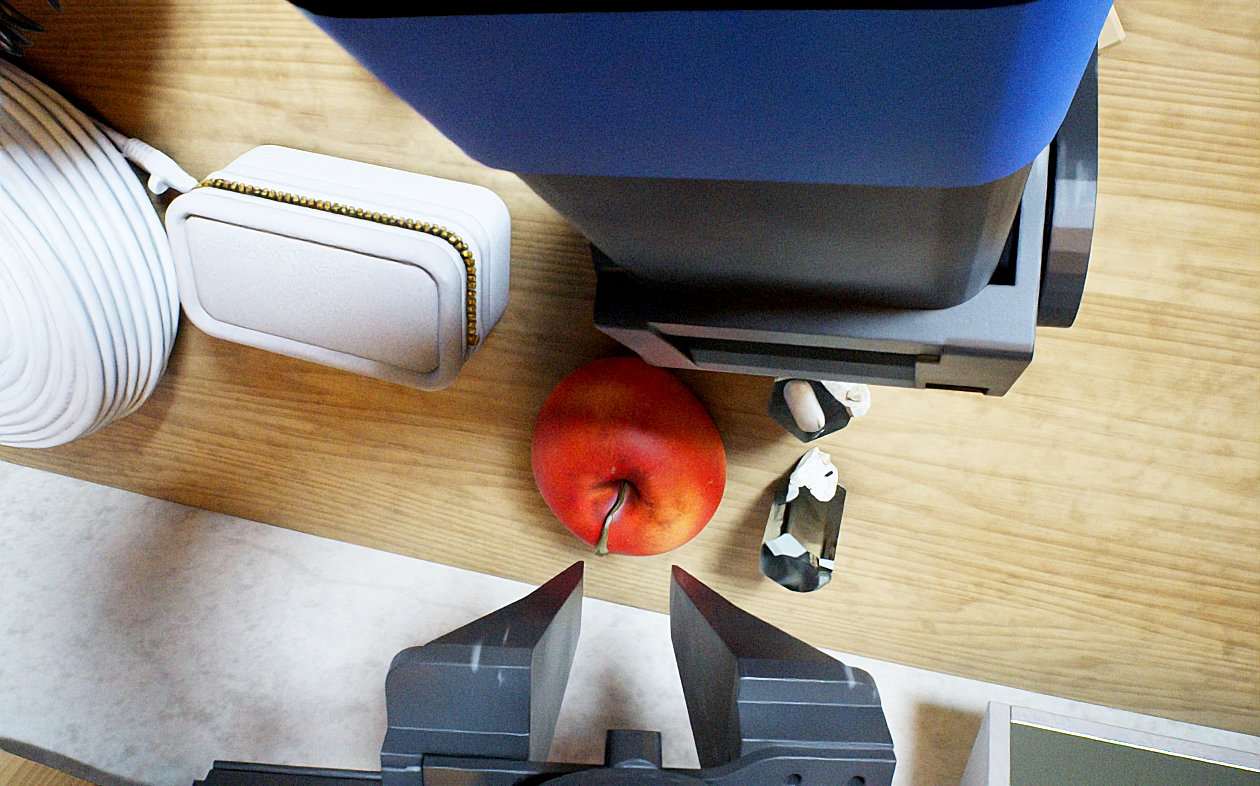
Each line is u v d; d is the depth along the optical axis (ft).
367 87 1.058
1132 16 0.807
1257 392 0.959
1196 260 0.905
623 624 1.389
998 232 0.335
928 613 1.252
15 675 1.316
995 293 0.425
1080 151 0.496
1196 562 1.092
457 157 1.076
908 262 0.356
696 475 1.031
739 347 0.546
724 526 1.269
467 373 1.249
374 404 1.329
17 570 1.477
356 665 1.334
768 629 0.723
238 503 1.544
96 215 1.123
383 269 0.980
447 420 1.306
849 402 0.945
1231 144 0.839
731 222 0.334
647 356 0.565
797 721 0.633
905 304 0.427
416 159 1.092
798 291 0.429
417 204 1.027
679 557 1.324
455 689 0.648
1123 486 1.065
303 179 1.054
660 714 1.267
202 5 1.058
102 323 1.144
